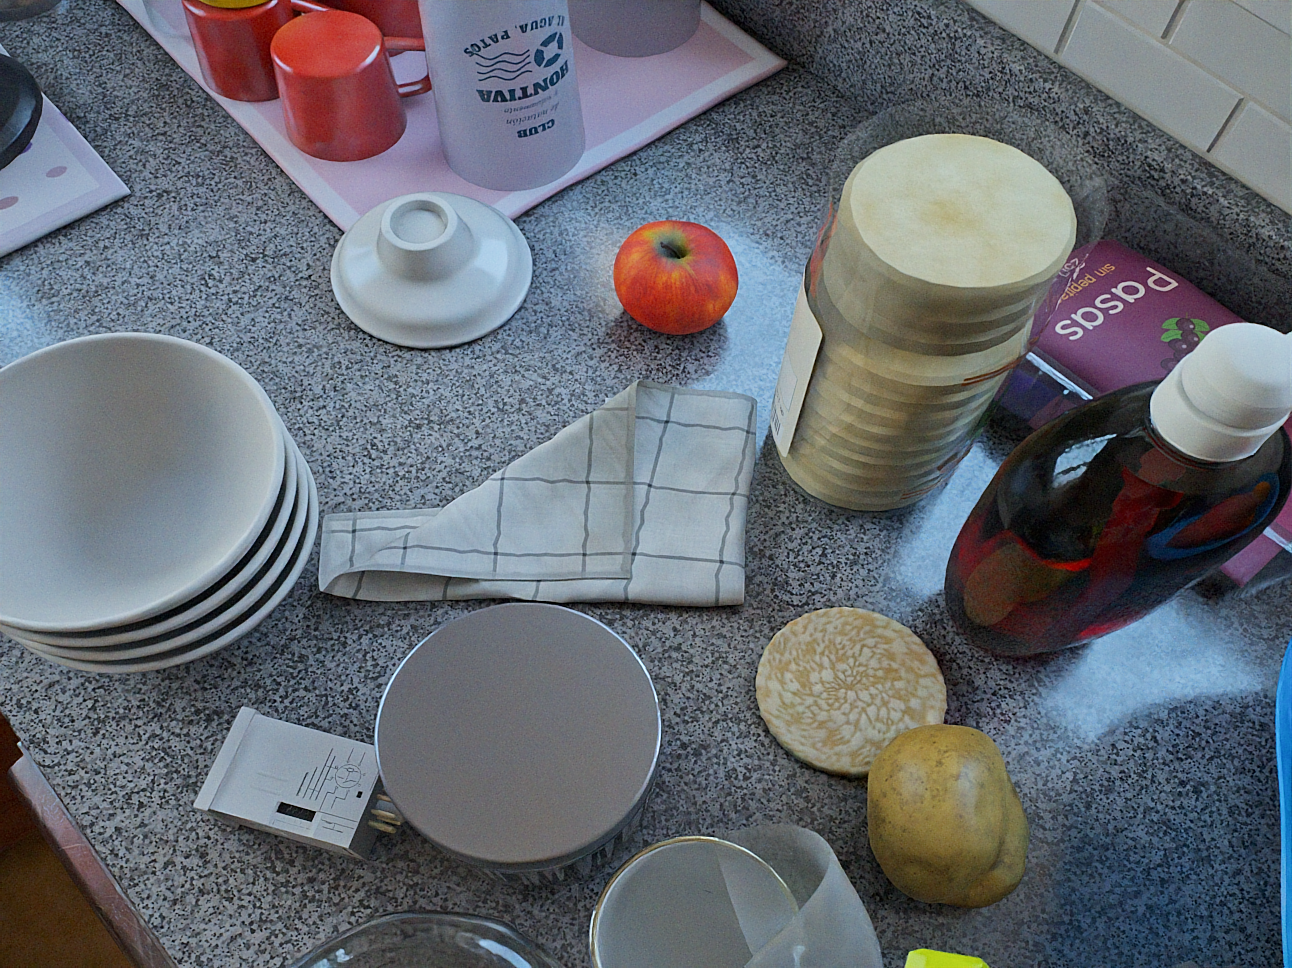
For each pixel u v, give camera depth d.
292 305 0.668
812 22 0.731
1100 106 0.613
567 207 0.706
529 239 0.693
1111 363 0.571
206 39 0.699
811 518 0.603
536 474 0.604
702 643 0.569
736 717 0.551
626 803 0.418
